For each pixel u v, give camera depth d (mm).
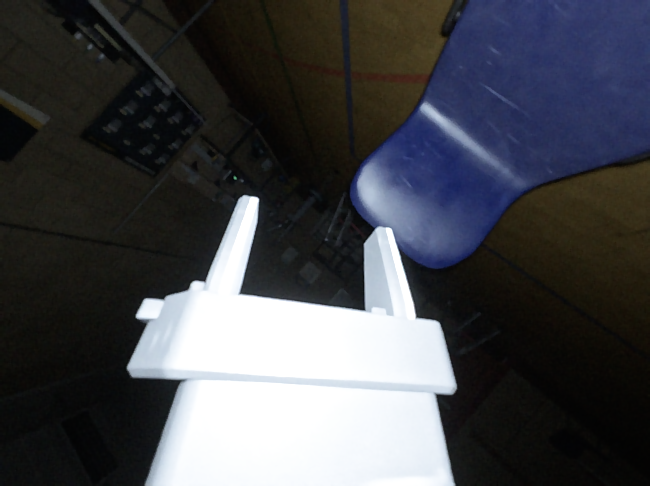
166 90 2342
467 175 608
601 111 380
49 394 4060
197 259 4733
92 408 5302
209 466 51
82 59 1870
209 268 5288
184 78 2487
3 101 1712
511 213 1333
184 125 2782
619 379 2033
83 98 2017
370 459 60
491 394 4257
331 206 4761
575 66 360
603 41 320
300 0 1171
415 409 70
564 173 500
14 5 1507
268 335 67
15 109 1777
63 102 1947
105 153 2396
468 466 4124
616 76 337
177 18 2121
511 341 3456
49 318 3124
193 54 2408
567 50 352
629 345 1547
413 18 874
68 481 4173
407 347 78
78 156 2247
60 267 2798
